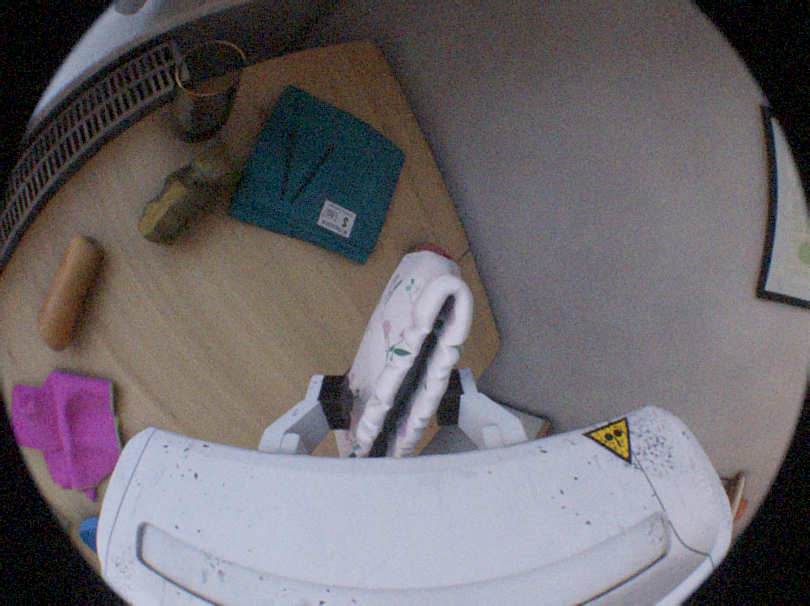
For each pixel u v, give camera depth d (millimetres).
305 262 373
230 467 63
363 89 384
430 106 446
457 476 63
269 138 292
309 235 355
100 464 164
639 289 386
